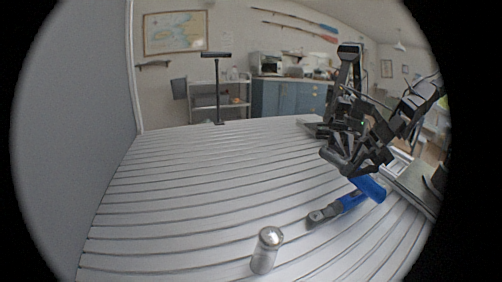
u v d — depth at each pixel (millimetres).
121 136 588
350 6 1680
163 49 2022
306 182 441
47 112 180
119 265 204
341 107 400
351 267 188
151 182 460
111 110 505
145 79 2133
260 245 187
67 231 182
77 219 228
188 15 1899
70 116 262
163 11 1754
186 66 2243
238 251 264
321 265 212
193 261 241
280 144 675
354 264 191
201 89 2459
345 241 245
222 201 400
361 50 404
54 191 180
